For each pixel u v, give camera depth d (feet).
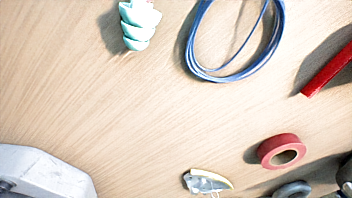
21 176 0.620
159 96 0.580
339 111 0.669
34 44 0.447
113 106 0.599
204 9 0.389
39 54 0.466
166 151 0.776
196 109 0.624
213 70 0.519
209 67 0.520
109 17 0.418
